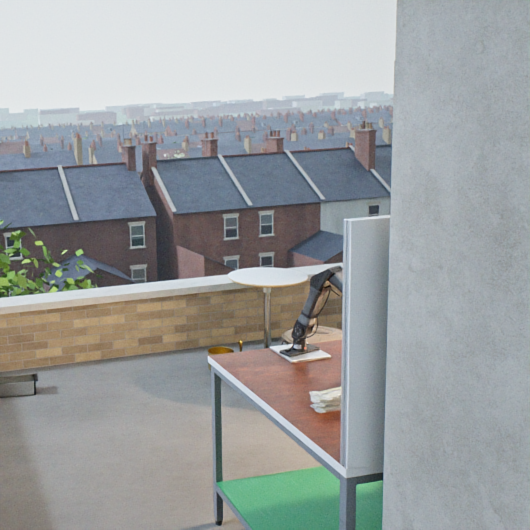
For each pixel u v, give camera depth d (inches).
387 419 73.26
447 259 62.51
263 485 116.54
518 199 54.28
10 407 177.82
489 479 59.75
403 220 68.01
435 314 64.66
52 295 211.64
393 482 73.15
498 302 57.13
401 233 68.48
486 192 57.40
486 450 59.81
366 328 73.72
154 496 130.82
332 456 79.30
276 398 96.80
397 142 67.91
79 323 207.89
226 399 174.87
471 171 58.82
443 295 63.40
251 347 214.13
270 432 154.89
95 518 124.55
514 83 53.73
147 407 172.74
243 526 119.42
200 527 119.87
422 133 64.33
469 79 58.17
